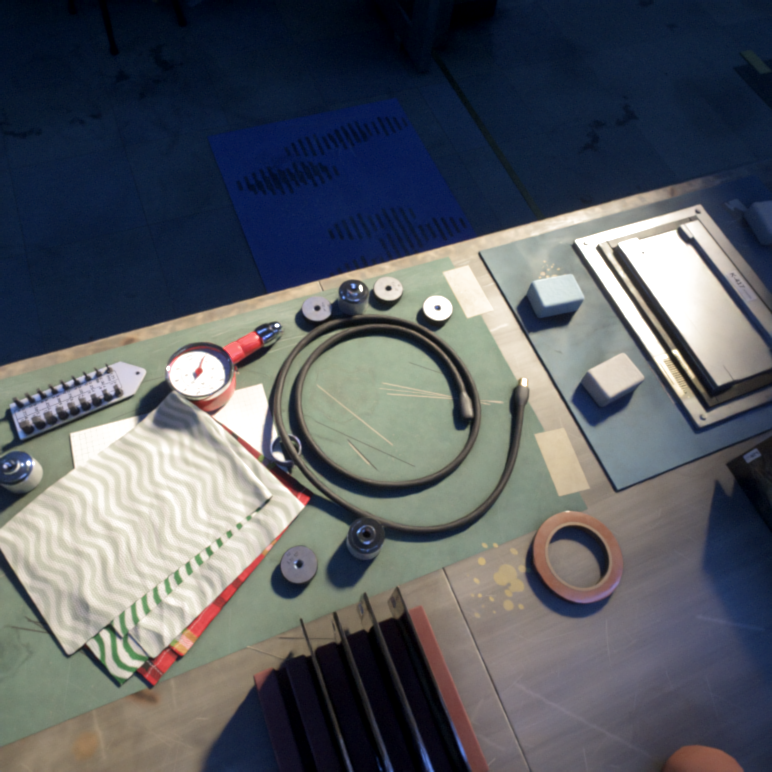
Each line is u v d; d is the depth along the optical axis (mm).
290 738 444
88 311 1541
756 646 543
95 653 495
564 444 616
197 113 1887
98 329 1521
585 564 563
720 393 642
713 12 2352
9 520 540
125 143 1807
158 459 565
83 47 1980
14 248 1609
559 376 648
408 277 694
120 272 1602
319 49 2069
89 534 530
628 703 513
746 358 661
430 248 1715
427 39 1943
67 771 462
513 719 501
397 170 1840
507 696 509
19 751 465
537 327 674
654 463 611
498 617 536
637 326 678
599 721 506
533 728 499
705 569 570
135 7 2091
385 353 647
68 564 518
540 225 746
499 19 2224
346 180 1805
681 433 629
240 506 551
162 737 476
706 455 623
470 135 1939
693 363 656
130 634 502
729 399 640
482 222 1779
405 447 601
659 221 752
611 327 682
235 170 1788
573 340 670
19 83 1884
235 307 658
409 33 2023
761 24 2342
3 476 532
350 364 638
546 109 2023
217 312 654
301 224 1717
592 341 672
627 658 529
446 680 469
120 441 563
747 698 523
